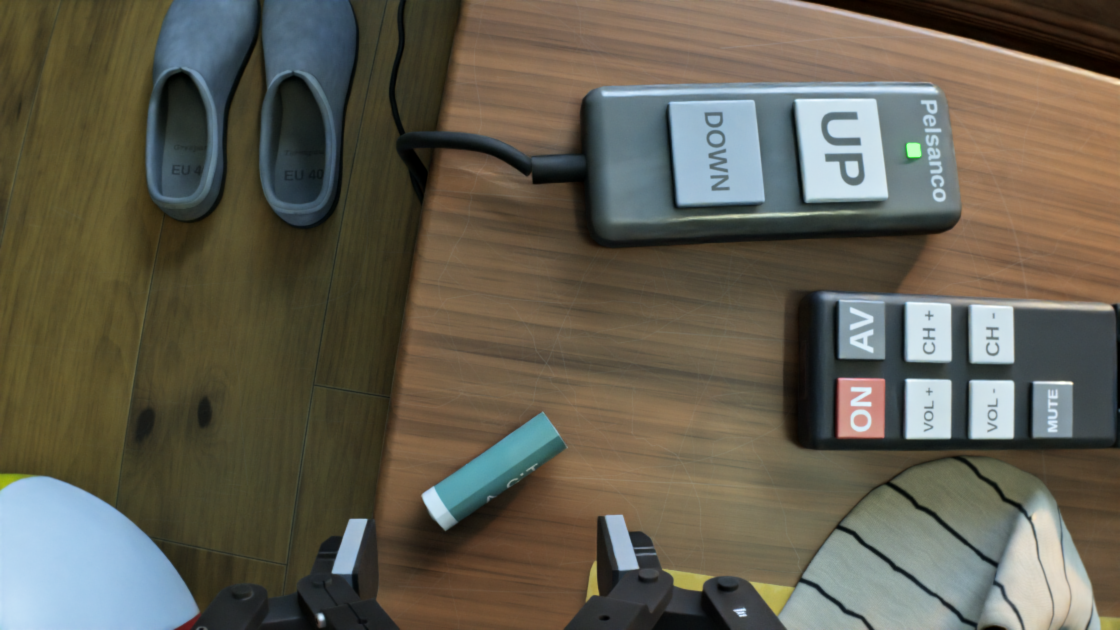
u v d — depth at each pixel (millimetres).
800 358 334
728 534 337
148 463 937
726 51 353
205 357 949
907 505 336
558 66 350
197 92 962
